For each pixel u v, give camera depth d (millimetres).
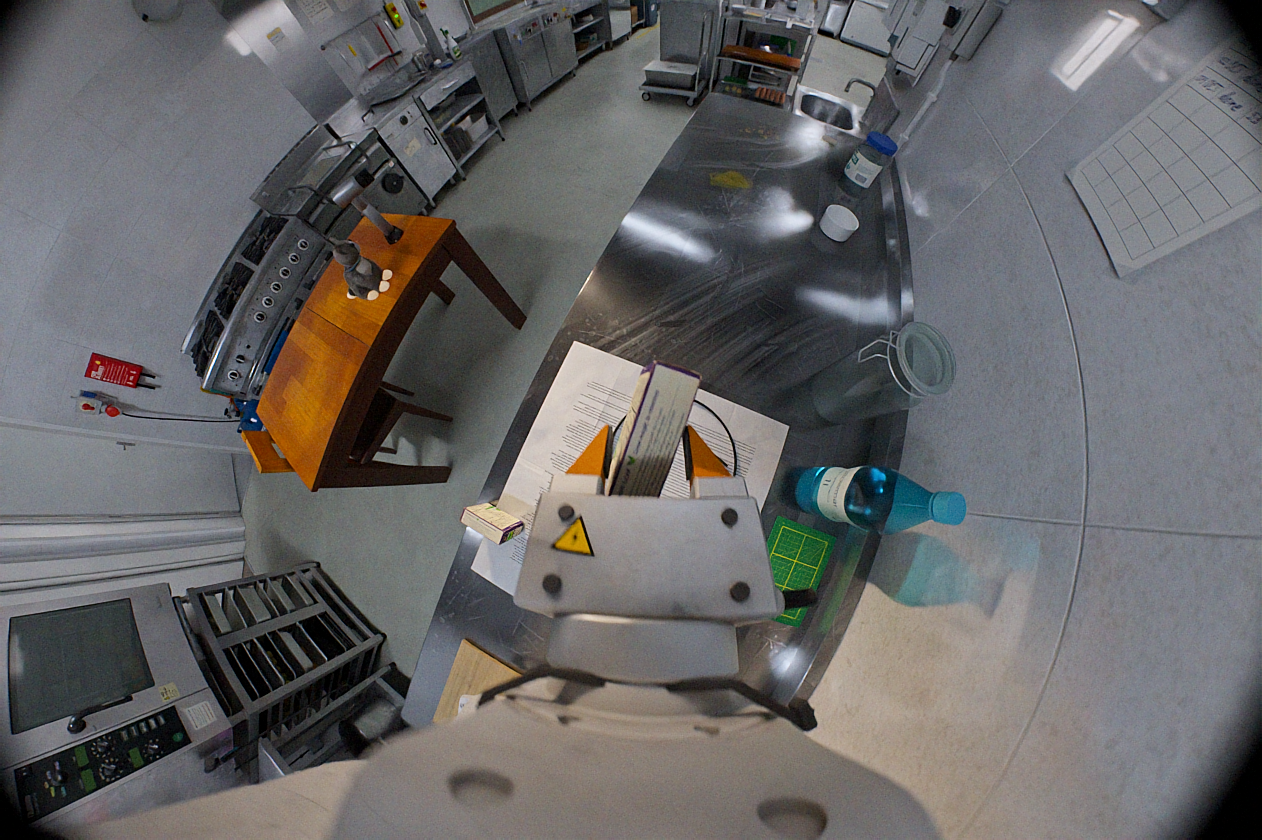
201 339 934
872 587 316
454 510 1353
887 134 585
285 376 778
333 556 1350
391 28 1049
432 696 386
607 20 2250
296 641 853
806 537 404
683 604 70
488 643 412
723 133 663
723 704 51
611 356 517
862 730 187
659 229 580
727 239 558
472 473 1391
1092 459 92
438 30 1335
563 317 1548
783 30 1271
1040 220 155
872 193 565
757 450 451
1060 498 114
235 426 1347
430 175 1705
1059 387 137
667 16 1486
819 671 305
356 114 1232
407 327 861
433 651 413
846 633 313
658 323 524
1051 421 141
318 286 873
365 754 639
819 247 534
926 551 255
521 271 1666
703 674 53
